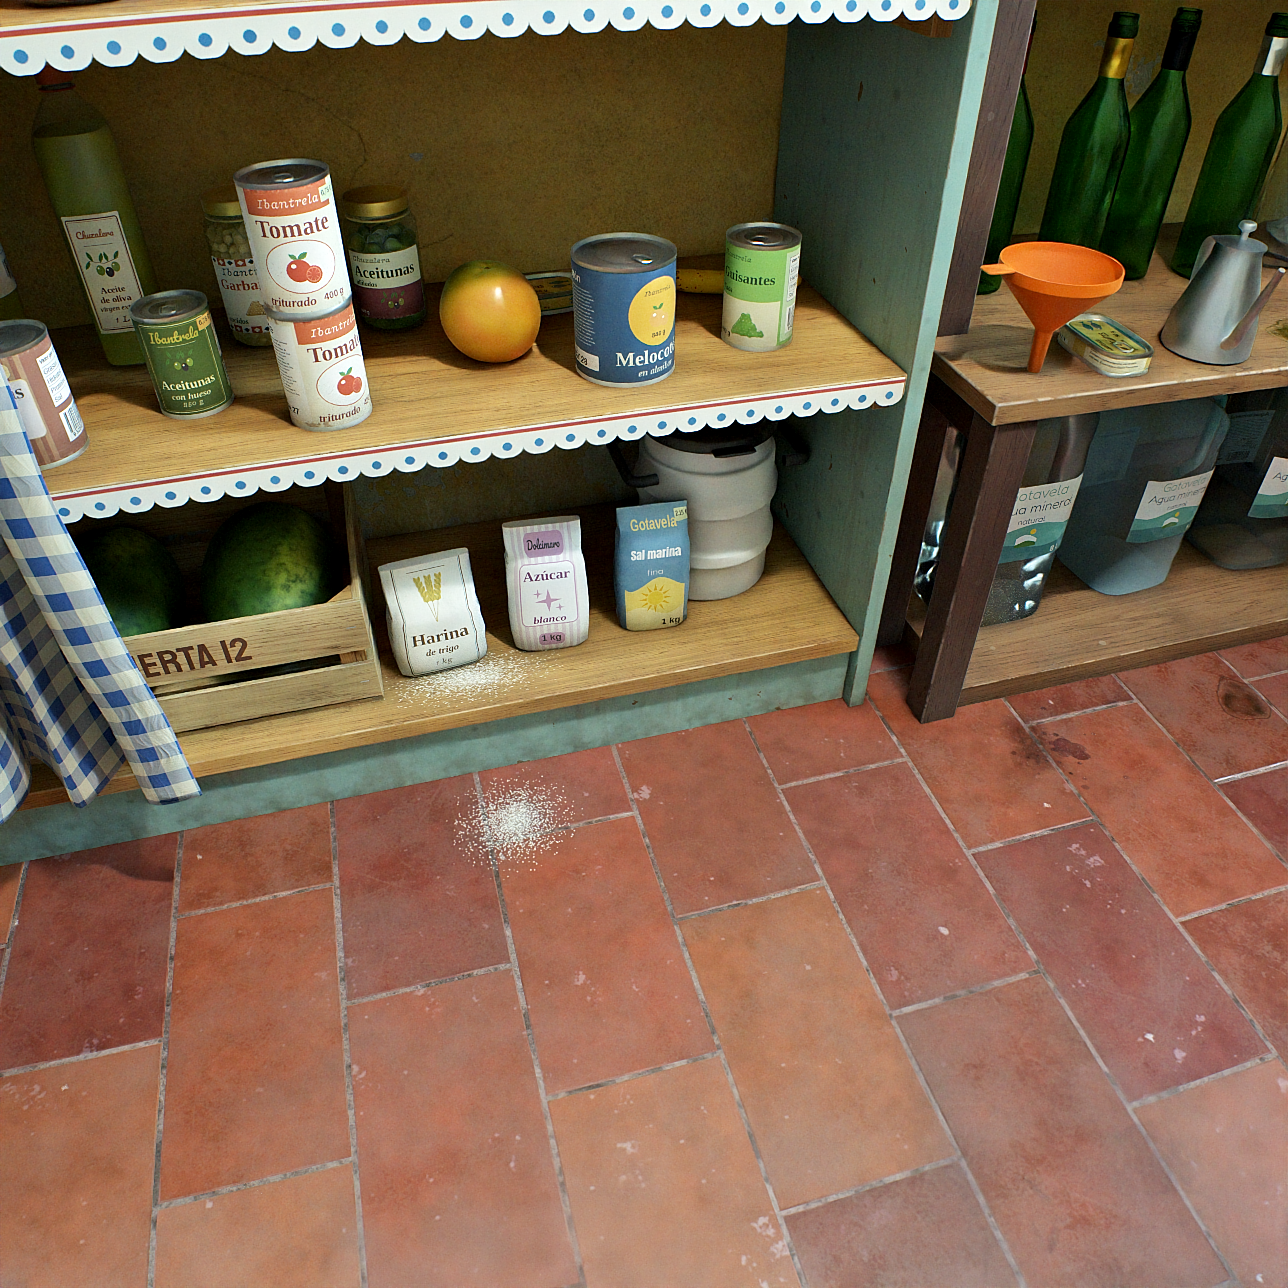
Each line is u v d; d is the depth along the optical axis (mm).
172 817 1129
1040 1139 881
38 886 1085
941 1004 983
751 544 1237
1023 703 1309
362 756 1149
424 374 994
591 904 1074
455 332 968
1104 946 1032
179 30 649
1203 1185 847
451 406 942
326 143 1059
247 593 1052
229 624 1013
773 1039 957
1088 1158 867
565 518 1128
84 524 1205
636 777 1212
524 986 1000
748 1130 891
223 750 1080
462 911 1067
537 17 704
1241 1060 934
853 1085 922
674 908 1070
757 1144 881
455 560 1118
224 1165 862
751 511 1195
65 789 1041
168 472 854
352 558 1096
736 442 1129
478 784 1204
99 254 935
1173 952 1025
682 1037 959
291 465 877
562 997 991
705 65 1112
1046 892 1084
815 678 1277
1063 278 1000
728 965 1018
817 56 1051
